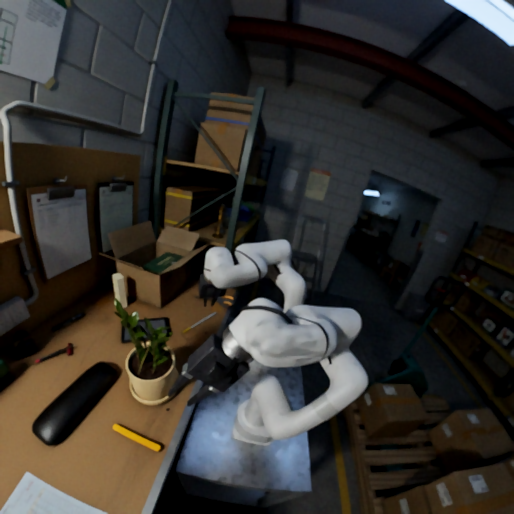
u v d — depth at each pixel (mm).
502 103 953
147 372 412
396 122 2135
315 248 2969
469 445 694
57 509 150
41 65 283
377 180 5724
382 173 2434
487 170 2112
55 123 411
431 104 1547
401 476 762
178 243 1006
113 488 229
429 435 999
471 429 755
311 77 1919
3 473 144
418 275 2938
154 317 727
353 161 2430
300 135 2382
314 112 2241
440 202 2493
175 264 777
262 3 947
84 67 409
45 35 244
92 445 284
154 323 684
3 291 352
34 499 142
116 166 712
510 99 859
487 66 740
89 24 335
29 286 439
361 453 924
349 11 853
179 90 971
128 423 362
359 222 6551
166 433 373
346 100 2125
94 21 343
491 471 397
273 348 259
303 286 604
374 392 1133
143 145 878
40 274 477
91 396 362
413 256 4228
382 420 959
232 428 534
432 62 1004
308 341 279
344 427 1202
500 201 2113
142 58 614
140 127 804
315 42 1114
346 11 861
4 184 297
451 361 2061
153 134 919
